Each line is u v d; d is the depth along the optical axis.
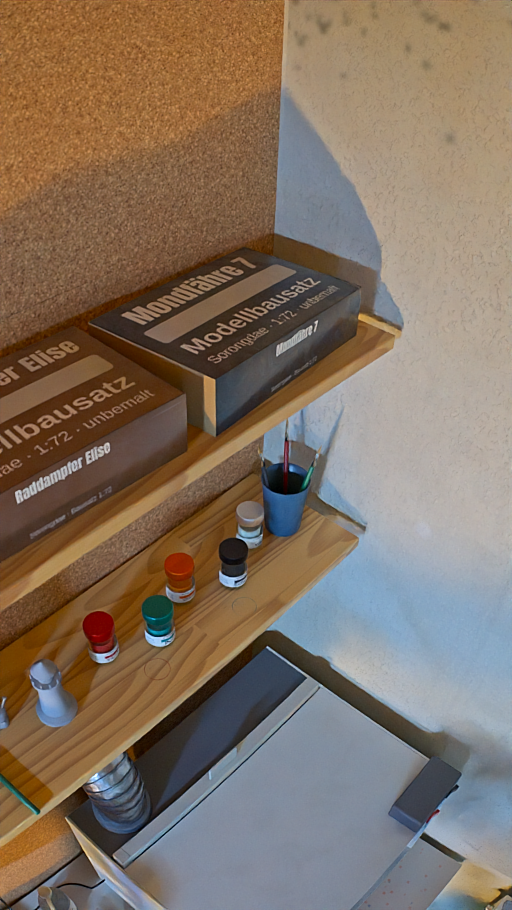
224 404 0.605
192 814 1.006
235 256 0.772
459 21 0.542
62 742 0.720
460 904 1.390
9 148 0.526
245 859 0.950
